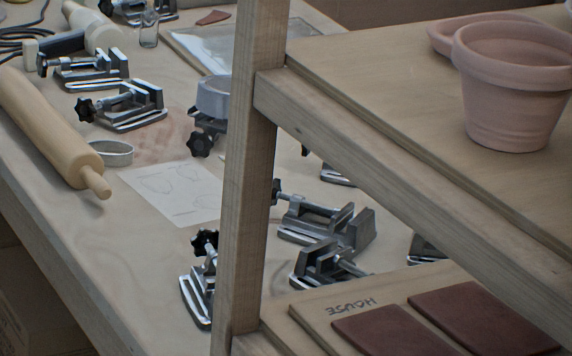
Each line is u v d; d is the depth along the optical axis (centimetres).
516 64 108.0
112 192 221.4
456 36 113.0
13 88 241.9
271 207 219.7
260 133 133.8
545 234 101.6
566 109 122.4
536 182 108.7
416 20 389.2
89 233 208.8
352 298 147.0
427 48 134.5
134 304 191.2
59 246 208.8
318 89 126.7
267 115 129.3
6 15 291.6
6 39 279.4
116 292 193.8
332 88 124.8
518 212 104.0
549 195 106.7
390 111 119.9
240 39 130.9
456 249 105.8
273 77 128.8
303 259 197.1
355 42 134.9
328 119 120.7
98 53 262.8
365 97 122.5
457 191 109.2
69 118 246.6
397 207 112.2
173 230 211.0
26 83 243.1
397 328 140.8
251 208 137.4
